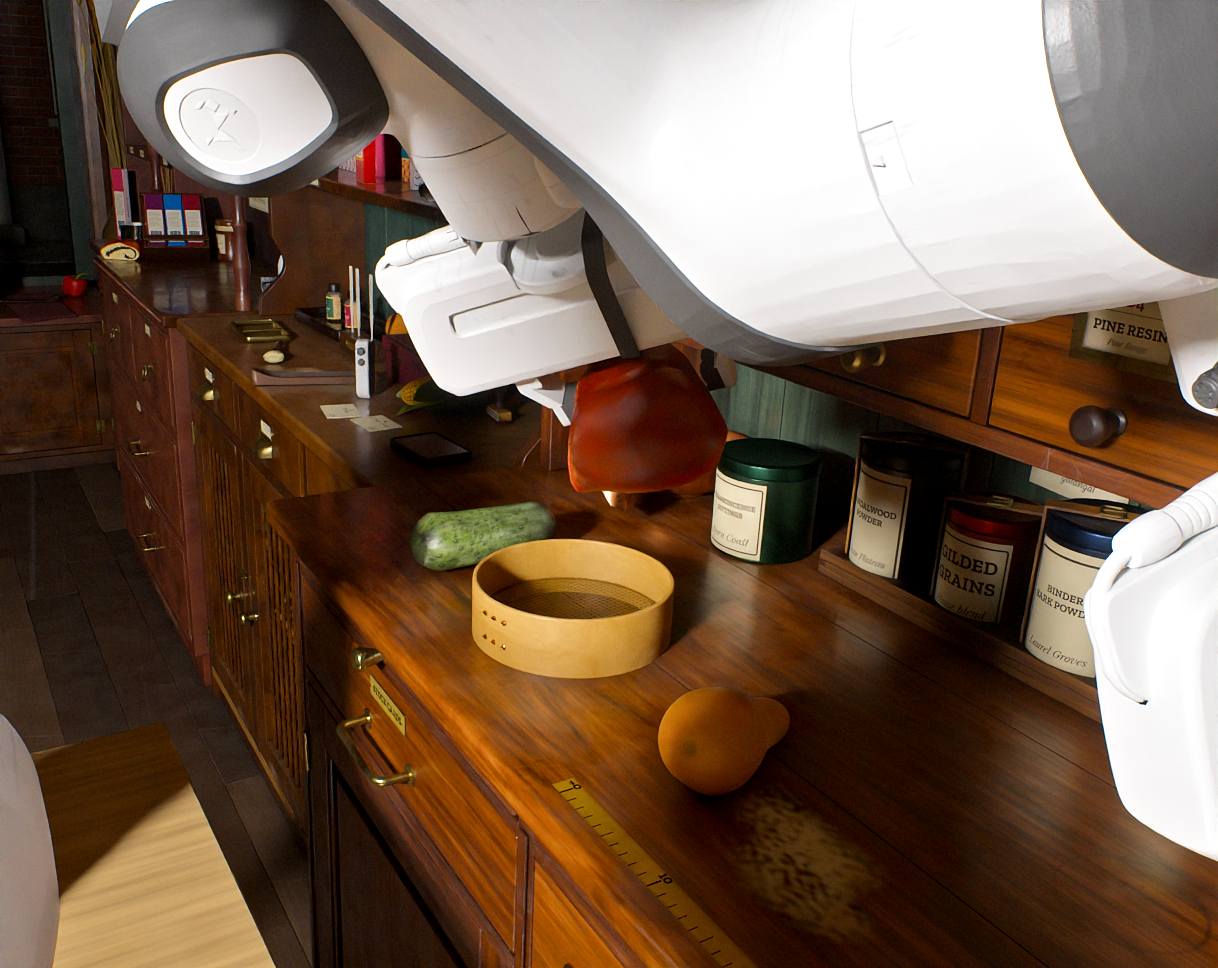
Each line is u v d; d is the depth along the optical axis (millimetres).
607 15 257
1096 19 177
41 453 3830
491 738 755
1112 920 612
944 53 198
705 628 931
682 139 265
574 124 264
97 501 3638
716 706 681
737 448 1090
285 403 1674
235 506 2063
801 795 710
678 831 668
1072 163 187
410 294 556
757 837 666
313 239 2308
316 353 2000
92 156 4016
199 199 2969
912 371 804
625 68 262
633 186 274
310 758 1253
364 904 1153
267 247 2994
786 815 689
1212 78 177
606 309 537
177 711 2452
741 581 1027
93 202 4065
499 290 546
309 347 2043
